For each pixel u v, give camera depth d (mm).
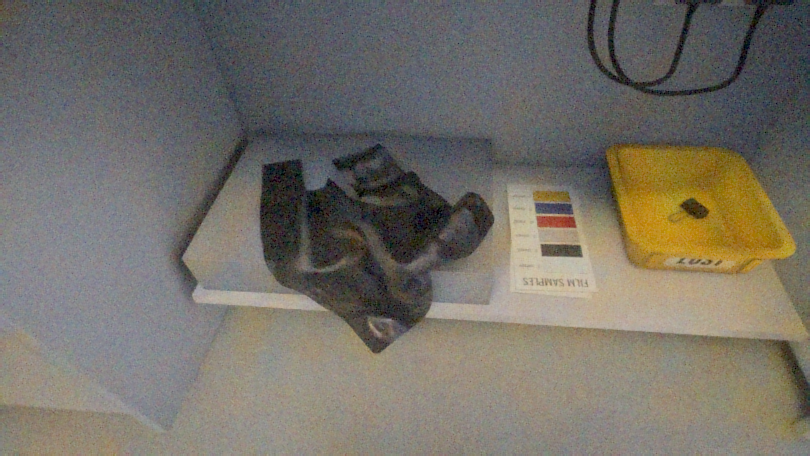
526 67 645
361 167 624
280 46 652
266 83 701
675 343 693
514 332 710
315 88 700
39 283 412
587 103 680
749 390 641
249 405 638
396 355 687
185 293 633
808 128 612
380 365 676
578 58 629
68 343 447
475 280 544
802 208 614
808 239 600
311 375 667
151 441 607
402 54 646
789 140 647
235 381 663
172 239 597
